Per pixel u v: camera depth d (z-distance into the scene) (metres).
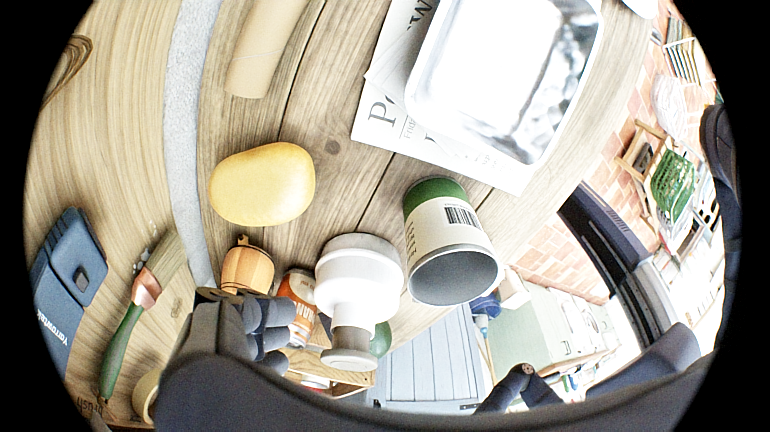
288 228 0.280
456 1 0.100
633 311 0.264
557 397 0.333
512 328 1.497
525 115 0.162
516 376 0.443
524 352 1.274
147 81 0.088
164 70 0.102
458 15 0.120
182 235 0.262
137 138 0.107
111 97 0.055
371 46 0.154
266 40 0.117
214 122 0.189
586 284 1.909
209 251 0.323
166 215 0.192
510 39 0.126
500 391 0.409
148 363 0.143
